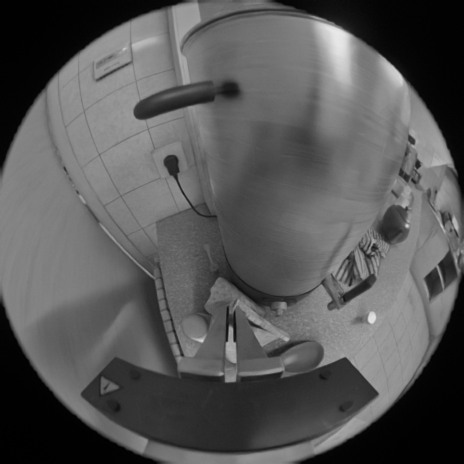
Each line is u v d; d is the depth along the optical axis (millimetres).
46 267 107
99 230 377
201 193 491
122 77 129
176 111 273
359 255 304
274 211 98
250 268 185
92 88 98
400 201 353
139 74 147
